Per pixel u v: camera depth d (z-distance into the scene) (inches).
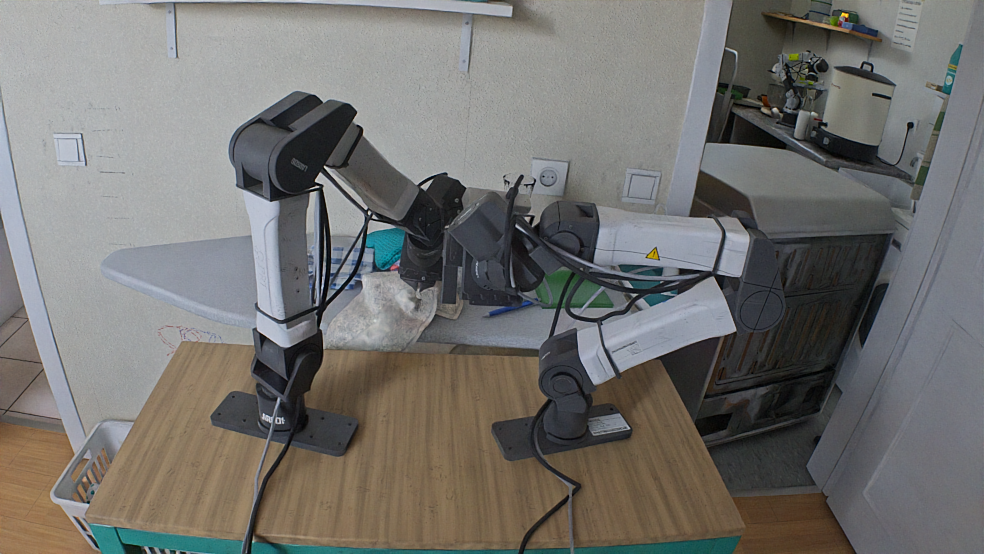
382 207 31.19
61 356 62.14
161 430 30.14
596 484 30.03
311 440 30.50
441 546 26.26
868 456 66.27
